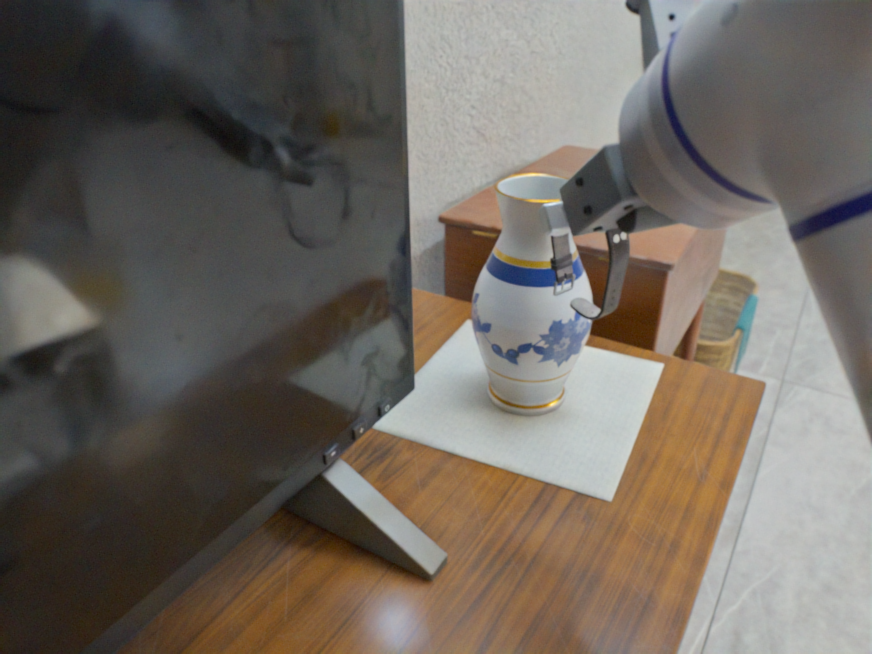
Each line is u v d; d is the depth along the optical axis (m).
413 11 0.841
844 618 1.045
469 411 0.677
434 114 0.943
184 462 0.381
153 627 0.457
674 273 0.847
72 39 0.267
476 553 0.516
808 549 1.174
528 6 1.105
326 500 0.519
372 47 0.432
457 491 0.577
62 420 0.307
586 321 0.623
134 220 0.315
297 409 0.461
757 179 0.274
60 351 0.298
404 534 0.502
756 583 1.112
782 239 2.473
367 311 0.505
